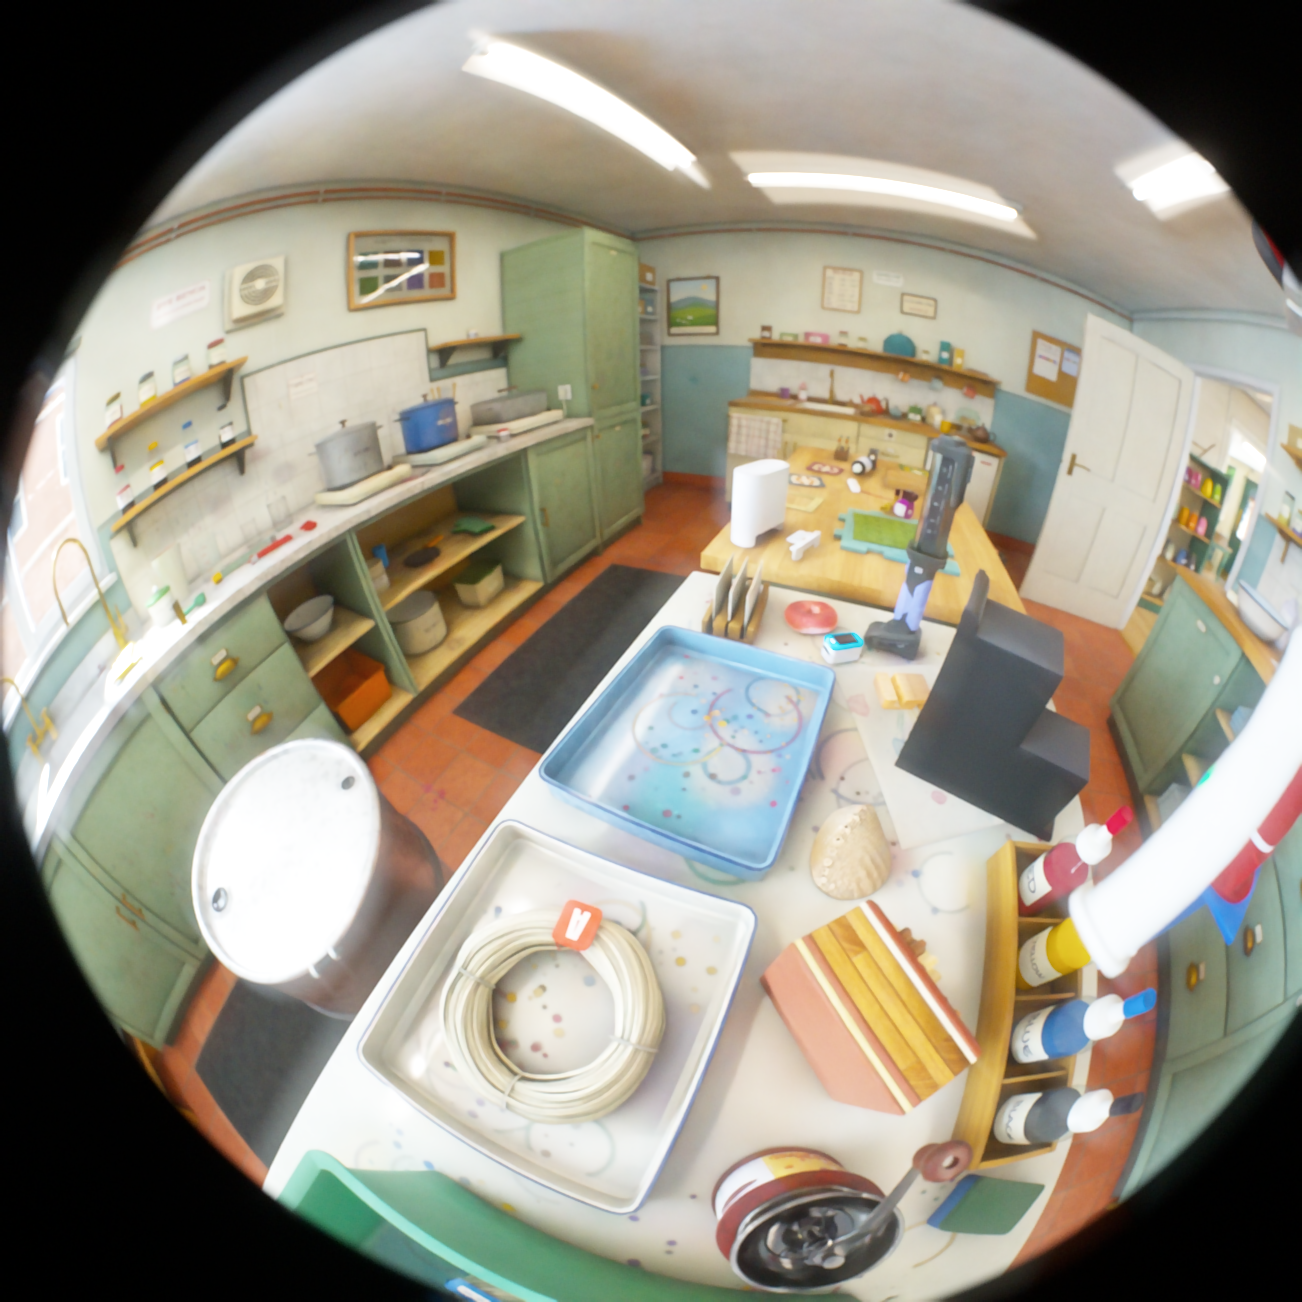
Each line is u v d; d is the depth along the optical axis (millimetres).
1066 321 1830
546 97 497
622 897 361
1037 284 1764
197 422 638
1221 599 822
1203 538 1870
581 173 1325
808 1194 93
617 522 2790
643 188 1645
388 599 1403
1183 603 1011
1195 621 925
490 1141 146
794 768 486
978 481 2482
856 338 2674
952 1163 65
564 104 571
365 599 1258
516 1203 98
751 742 518
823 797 458
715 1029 239
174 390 420
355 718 1338
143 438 409
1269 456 538
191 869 522
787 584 855
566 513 2251
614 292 1937
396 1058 190
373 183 699
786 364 2994
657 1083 221
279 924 316
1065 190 580
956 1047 145
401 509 1784
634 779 472
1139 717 1235
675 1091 215
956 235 1710
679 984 296
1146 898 70
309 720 1052
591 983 291
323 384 1138
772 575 854
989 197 984
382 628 1333
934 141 691
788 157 1172
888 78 356
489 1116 171
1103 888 90
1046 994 231
